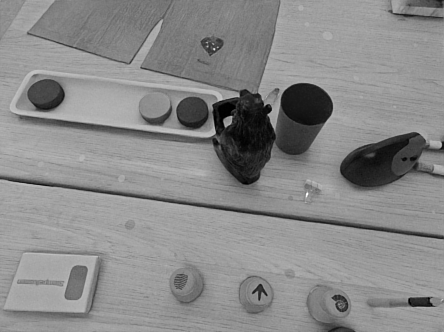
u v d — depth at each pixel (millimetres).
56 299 369
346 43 595
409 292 399
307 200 451
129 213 436
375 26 617
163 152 481
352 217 441
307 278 403
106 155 476
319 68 565
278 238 426
